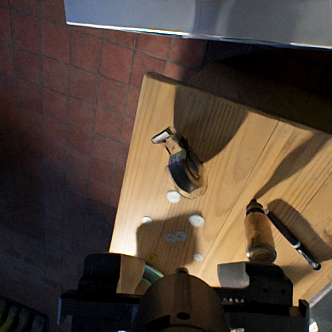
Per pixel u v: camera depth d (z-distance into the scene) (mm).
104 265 179
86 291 170
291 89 791
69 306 158
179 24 268
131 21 278
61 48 1067
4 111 1309
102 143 1256
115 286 170
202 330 96
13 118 1317
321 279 384
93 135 1245
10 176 1545
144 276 479
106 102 1139
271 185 327
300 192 322
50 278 2026
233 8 249
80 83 1125
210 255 418
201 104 298
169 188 371
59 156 1368
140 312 123
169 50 965
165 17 268
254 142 305
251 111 288
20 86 1210
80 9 285
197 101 297
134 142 347
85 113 1195
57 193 1516
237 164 325
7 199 1663
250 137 303
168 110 312
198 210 377
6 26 1079
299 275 391
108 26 287
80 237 1670
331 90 896
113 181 1360
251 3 244
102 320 162
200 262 432
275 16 244
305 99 651
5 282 2254
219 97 292
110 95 1118
